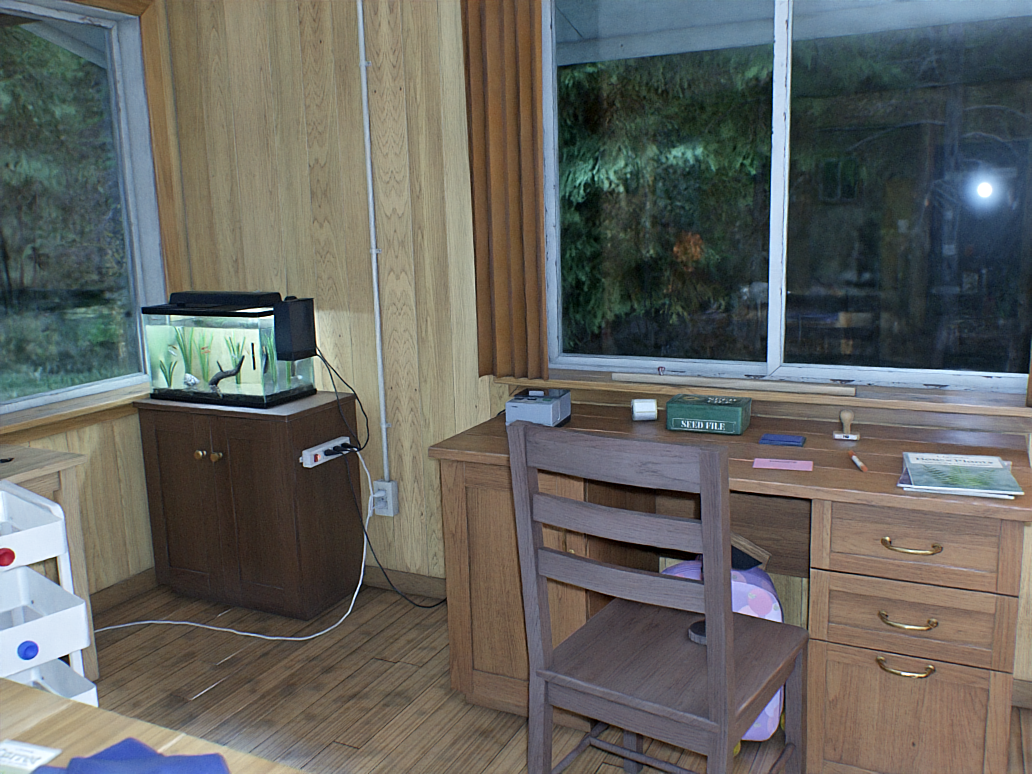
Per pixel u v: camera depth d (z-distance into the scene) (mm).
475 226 2783
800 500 2514
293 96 3123
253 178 3263
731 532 2412
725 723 1562
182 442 3118
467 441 2387
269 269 3304
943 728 1924
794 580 2644
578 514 1619
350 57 2996
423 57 2878
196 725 2454
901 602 1917
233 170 3297
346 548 3198
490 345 2869
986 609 1837
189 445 3105
